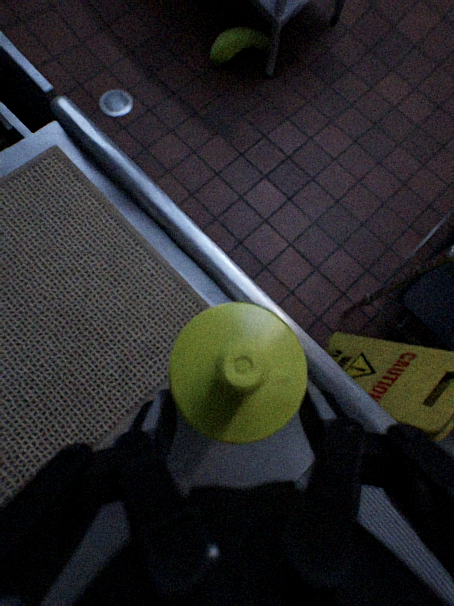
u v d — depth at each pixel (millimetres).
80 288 366
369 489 332
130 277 373
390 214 1421
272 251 1342
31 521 82
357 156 1485
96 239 382
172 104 1491
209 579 61
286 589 63
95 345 352
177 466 330
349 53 1632
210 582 62
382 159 1490
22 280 364
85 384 341
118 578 68
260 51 1602
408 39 1663
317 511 71
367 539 73
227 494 88
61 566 94
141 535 67
